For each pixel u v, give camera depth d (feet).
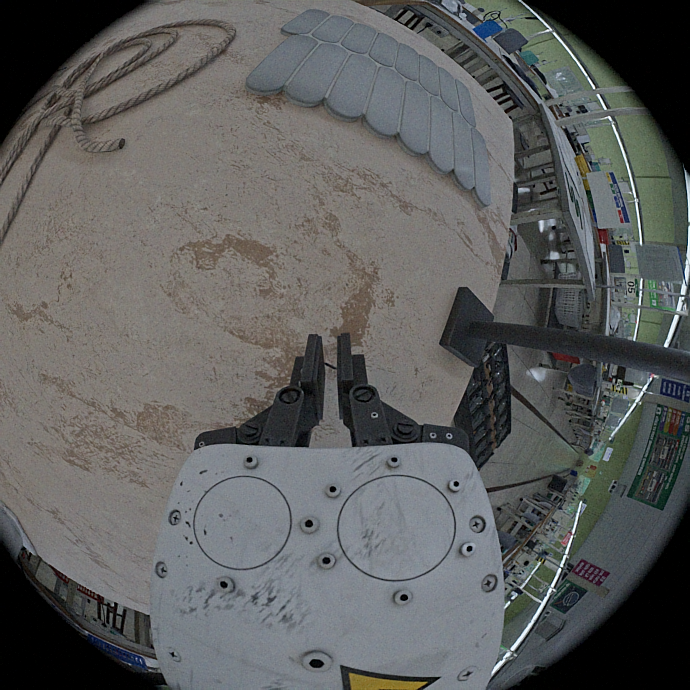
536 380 6.649
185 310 0.406
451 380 0.709
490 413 4.604
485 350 4.282
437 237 0.616
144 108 0.248
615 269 5.756
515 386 5.839
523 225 5.269
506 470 6.916
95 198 0.269
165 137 0.307
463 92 0.590
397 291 0.583
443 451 0.209
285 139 0.419
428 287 0.621
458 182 0.607
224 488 0.179
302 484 0.186
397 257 0.571
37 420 0.238
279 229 0.455
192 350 0.421
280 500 0.171
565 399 8.120
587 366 3.821
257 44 0.293
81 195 0.245
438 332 0.656
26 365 0.221
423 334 0.634
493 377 4.402
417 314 0.617
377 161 0.513
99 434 0.339
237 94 0.341
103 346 0.337
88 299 0.309
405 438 0.269
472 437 4.333
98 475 0.332
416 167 0.561
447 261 0.640
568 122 1.604
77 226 0.261
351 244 0.520
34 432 0.227
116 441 0.359
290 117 0.409
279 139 0.414
